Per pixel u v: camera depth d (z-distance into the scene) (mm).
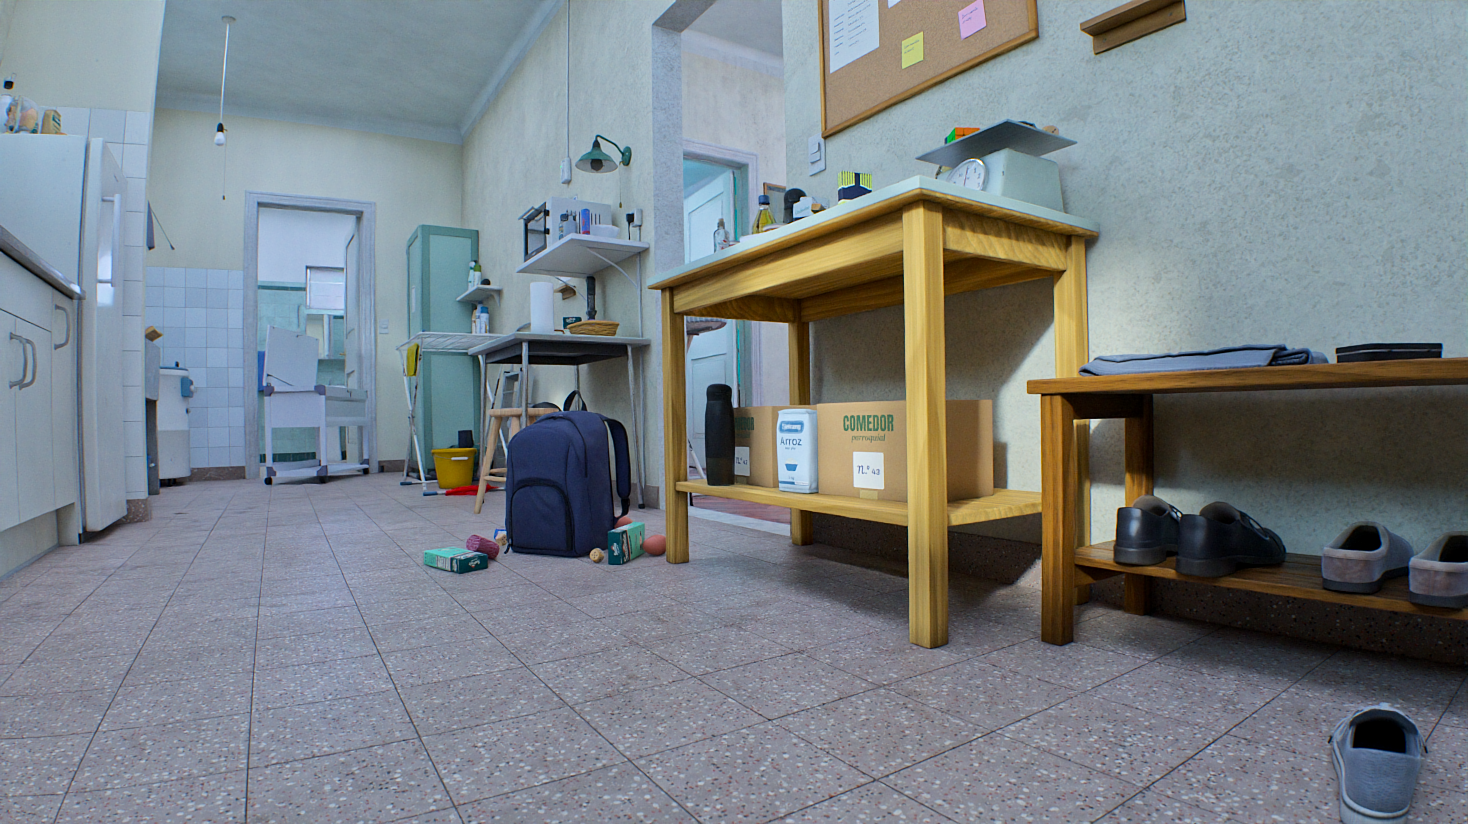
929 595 1216
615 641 1298
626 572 1885
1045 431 1225
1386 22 1008
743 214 5076
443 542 2397
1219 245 1278
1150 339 1399
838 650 1226
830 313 2100
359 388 5953
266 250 7687
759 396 5064
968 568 1776
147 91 2852
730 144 4941
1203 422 1316
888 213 1293
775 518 2828
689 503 3269
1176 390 1130
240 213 5308
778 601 1560
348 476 5496
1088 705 954
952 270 1726
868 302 1968
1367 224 1070
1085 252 1510
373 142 5845
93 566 1914
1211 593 1295
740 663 1170
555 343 3043
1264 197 1206
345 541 2426
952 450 1434
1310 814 634
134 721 887
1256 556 1068
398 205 5967
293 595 1642
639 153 3277
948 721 926
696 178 7764
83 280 2300
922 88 1850
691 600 1582
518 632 1360
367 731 905
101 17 2716
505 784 776
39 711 878
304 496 3973
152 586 1694
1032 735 872
